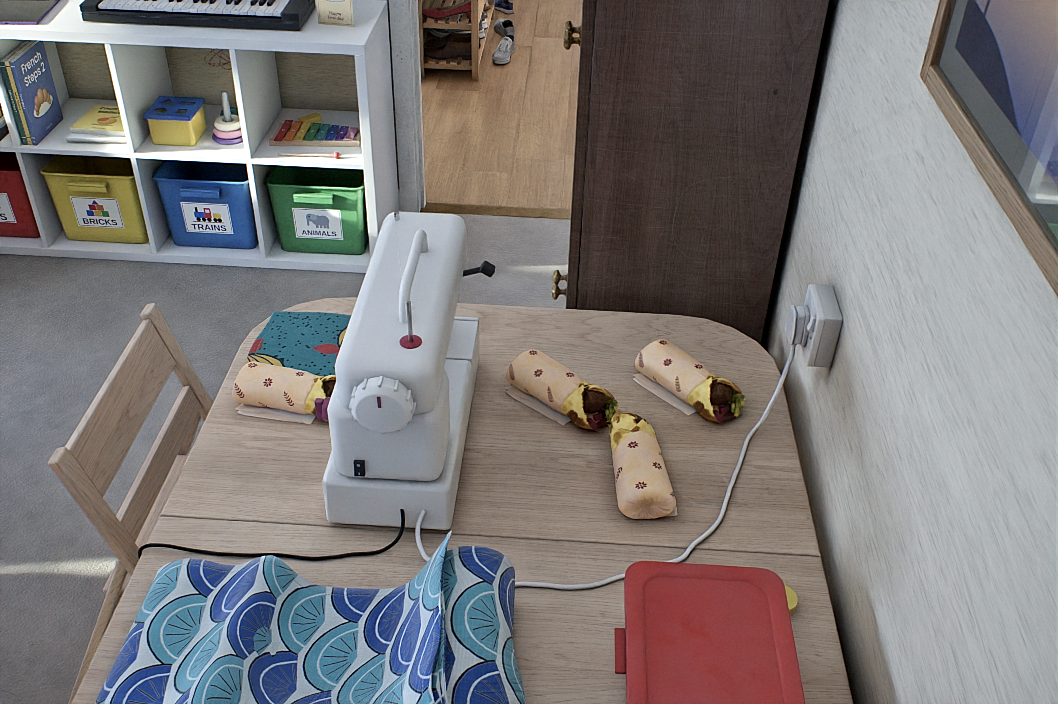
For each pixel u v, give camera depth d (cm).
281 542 137.4
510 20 513.9
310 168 343.3
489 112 426.2
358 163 304.7
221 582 126.4
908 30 119.1
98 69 332.1
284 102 335.3
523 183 377.5
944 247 104.0
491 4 509.2
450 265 141.3
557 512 143.1
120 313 306.2
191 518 140.5
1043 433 80.5
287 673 118.0
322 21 293.4
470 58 450.6
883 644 115.9
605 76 160.1
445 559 123.1
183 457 193.5
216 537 137.8
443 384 132.2
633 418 149.7
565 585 132.0
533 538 139.5
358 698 113.5
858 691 124.2
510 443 154.2
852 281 136.7
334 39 284.6
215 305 310.8
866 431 126.8
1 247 329.2
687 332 178.2
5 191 321.6
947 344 101.7
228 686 110.1
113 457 158.8
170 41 284.6
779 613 117.5
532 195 370.5
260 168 315.1
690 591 120.2
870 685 119.7
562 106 432.8
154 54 316.9
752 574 122.0
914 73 116.2
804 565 136.5
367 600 128.0
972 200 97.4
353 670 118.8
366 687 115.4
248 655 115.9
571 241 178.5
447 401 134.4
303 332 175.2
